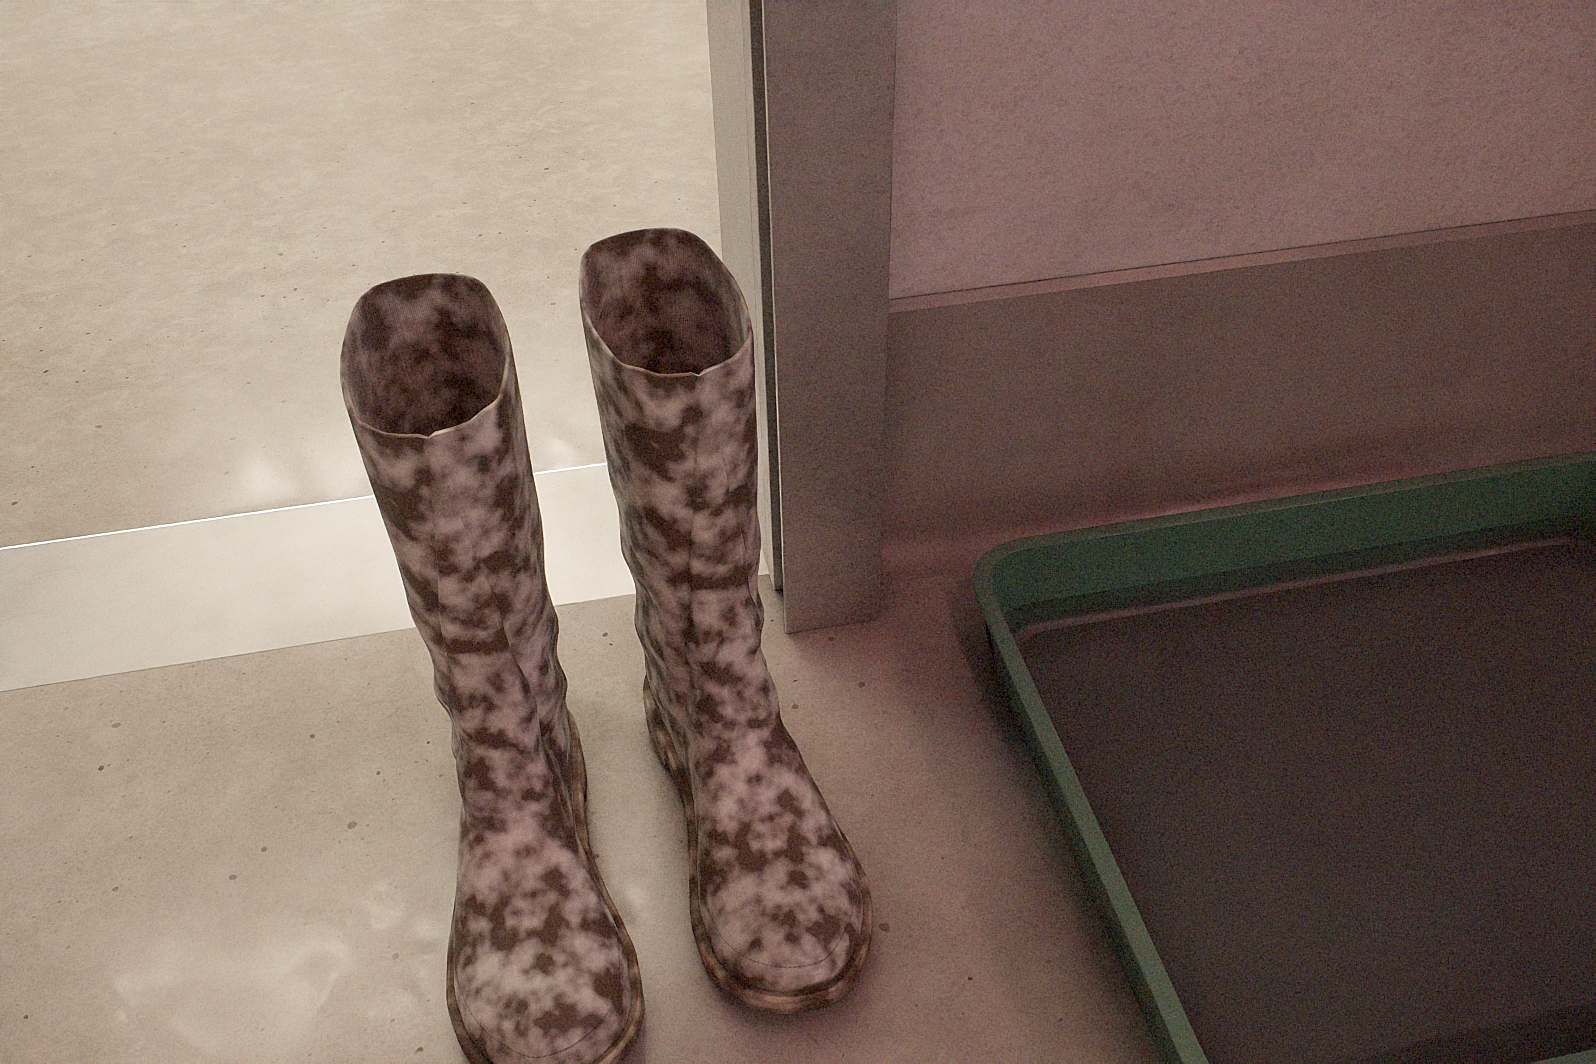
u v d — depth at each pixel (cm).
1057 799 86.9
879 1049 77.2
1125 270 96.4
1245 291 99.1
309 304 140.3
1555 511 105.0
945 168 88.4
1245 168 93.1
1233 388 105.2
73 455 121.4
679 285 77.3
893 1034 77.9
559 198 157.0
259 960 82.4
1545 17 90.1
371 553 110.5
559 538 111.5
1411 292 102.5
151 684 99.9
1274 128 91.5
